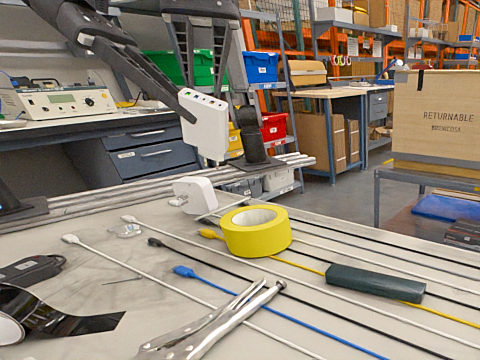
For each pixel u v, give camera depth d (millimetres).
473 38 6235
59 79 1870
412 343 353
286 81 2633
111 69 2067
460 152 1606
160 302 418
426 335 369
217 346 353
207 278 466
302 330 375
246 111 819
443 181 1662
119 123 1608
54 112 1523
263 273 478
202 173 865
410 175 1737
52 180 1979
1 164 1771
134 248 541
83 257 515
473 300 424
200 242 560
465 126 1526
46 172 1944
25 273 440
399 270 481
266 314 399
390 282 421
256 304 395
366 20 3689
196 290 441
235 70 777
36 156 1884
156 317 393
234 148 2438
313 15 3282
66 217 639
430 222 2204
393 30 4275
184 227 612
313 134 3266
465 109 1485
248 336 366
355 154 3744
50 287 446
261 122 843
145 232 593
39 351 346
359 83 4072
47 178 1956
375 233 593
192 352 324
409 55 5393
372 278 428
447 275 475
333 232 596
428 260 511
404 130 1676
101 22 370
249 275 473
